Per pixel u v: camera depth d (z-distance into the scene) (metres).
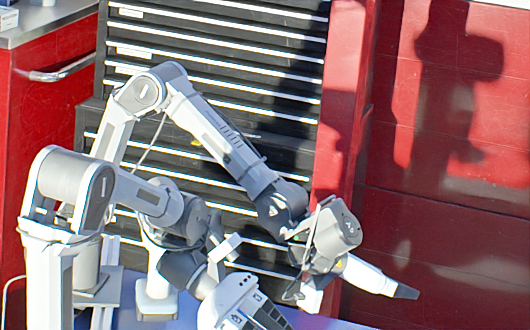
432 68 3.340
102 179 1.345
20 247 3.047
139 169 3.021
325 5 2.859
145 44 3.010
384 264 3.505
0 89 2.851
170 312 1.820
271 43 2.921
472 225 3.400
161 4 2.988
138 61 3.039
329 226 1.715
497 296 3.421
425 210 3.433
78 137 3.052
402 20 3.338
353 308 3.563
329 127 2.580
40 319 1.360
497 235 3.383
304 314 2.005
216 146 1.774
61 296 1.350
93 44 3.263
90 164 1.341
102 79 3.046
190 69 3.002
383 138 3.426
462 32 3.294
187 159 2.975
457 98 3.336
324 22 2.869
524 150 3.309
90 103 3.050
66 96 3.155
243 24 2.901
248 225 2.962
